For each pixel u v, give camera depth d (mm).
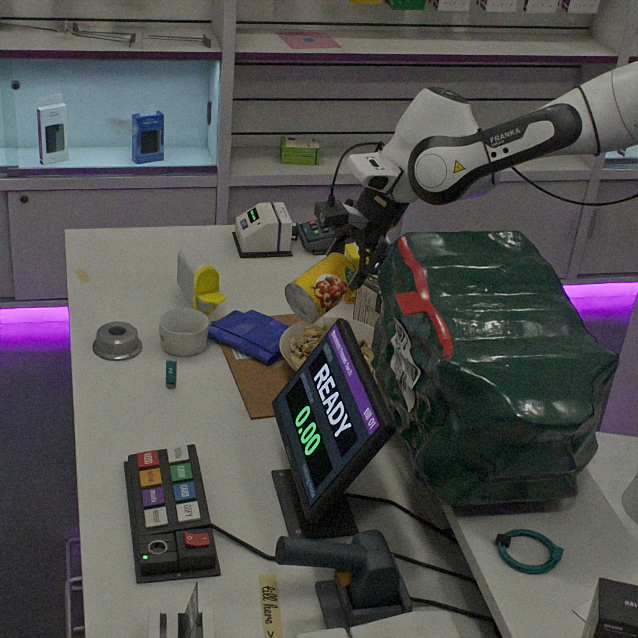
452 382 1272
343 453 1410
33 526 2679
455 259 1463
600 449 1909
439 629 1238
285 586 1437
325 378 1527
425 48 3255
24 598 2479
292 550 1312
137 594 1404
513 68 3542
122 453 1643
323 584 1426
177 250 2204
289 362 1783
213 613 1343
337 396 1481
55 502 2760
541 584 1284
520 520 1378
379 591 1351
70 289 2039
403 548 1517
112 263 2137
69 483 2825
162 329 1862
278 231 2196
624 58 3361
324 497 1406
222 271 2146
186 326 1935
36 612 2446
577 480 1457
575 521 1385
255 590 1427
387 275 1522
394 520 1565
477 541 1338
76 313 1969
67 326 3461
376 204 1705
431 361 1341
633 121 1469
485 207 3547
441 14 3390
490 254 1495
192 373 1838
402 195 1687
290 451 1522
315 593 1431
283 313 2029
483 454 1284
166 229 2279
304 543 1324
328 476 1416
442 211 3519
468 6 3255
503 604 1252
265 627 1374
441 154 1541
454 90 3537
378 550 1355
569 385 1266
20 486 2800
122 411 1732
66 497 2779
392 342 1497
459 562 1503
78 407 1731
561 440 1250
